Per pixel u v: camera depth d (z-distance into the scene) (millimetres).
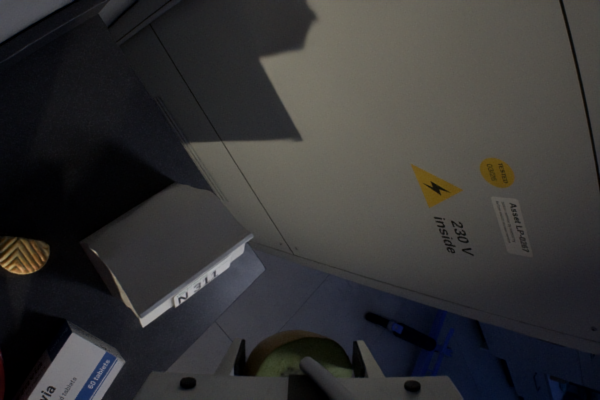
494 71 391
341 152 640
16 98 412
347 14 467
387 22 439
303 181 771
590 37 311
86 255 466
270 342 219
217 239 426
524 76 373
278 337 224
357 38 480
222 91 761
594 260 442
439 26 401
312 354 220
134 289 384
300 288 1840
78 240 460
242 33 615
